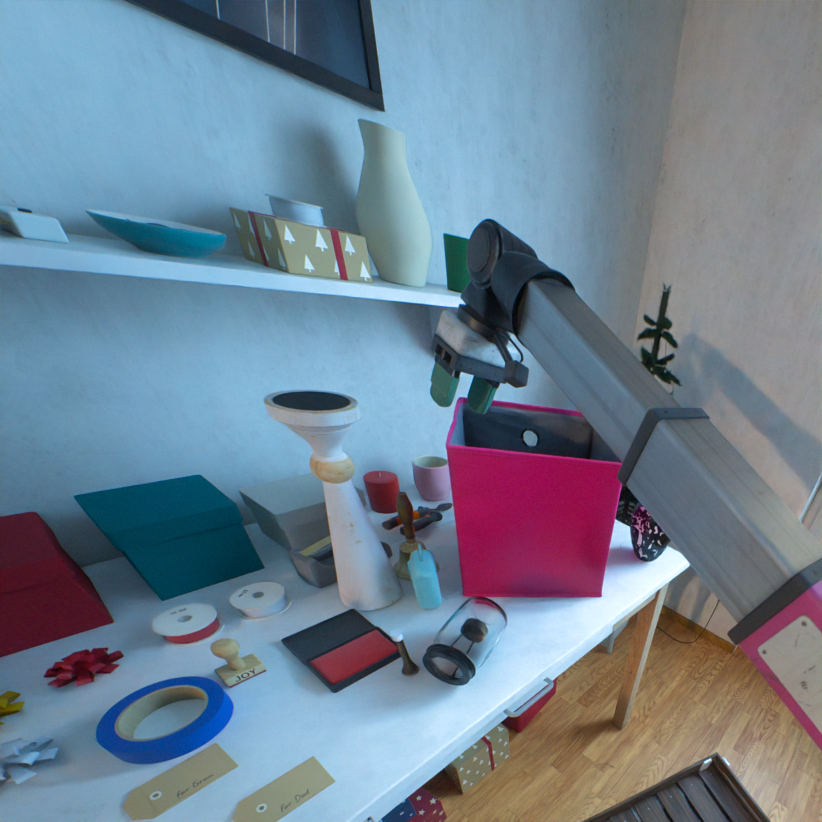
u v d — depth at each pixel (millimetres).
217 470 687
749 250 1129
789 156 983
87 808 376
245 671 510
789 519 379
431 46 626
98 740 401
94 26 401
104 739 404
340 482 536
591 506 671
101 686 466
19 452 502
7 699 424
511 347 547
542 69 770
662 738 1485
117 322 518
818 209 1007
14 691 437
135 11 415
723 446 395
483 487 601
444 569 779
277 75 519
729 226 1124
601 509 680
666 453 371
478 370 533
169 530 543
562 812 1205
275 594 607
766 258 1118
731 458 389
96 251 400
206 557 597
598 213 1052
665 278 1282
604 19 810
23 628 465
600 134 939
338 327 728
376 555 622
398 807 949
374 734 505
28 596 456
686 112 1042
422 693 566
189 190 511
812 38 861
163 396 588
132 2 407
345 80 561
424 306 831
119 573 596
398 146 586
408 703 549
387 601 666
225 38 462
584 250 1078
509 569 716
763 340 1228
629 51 887
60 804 373
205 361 607
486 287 465
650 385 412
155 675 492
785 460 1375
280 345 673
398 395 882
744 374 1306
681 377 1419
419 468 893
